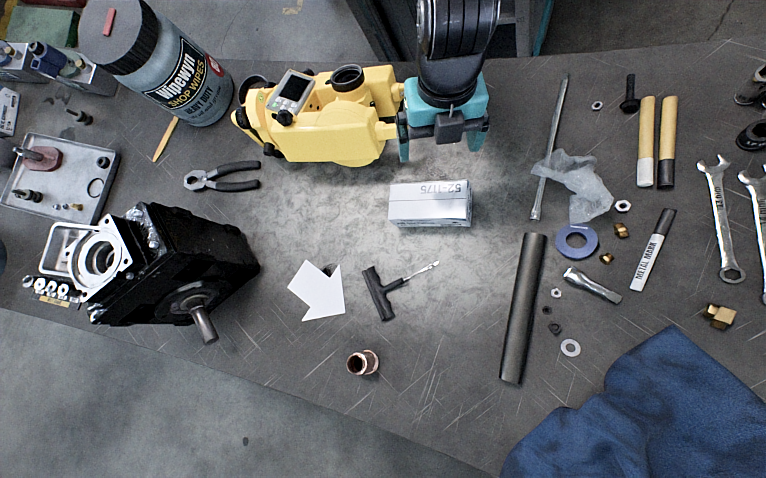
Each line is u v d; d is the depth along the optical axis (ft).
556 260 2.223
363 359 2.301
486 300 2.309
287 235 2.869
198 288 2.580
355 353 2.338
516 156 2.400
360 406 2.457
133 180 3.481
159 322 2.692
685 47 2.220
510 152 2.417
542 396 2.135
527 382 2.168
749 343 1.924
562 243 2.183
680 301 2.020
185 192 3.271
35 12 8.740
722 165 2.054
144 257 2.219
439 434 2.274
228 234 2.794
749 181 2.011
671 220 2.055
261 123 2.590
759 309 1.934
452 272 2.405
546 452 2.037
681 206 2.088
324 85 2.619
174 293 2.491
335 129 2.321
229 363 2.838
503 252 2.325
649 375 1.970
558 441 2.048
